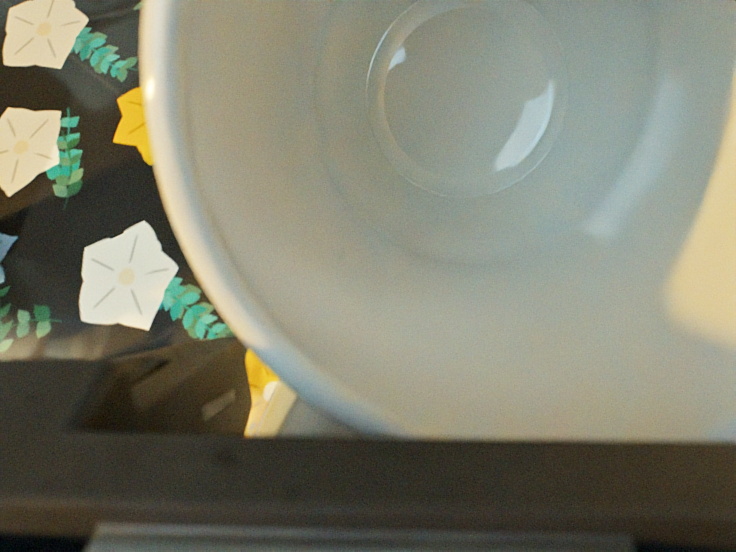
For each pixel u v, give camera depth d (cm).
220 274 6.0
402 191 16.0
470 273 12.9
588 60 14.6
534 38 15.3
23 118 40.7
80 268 37.5
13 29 42.7
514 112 15.9
